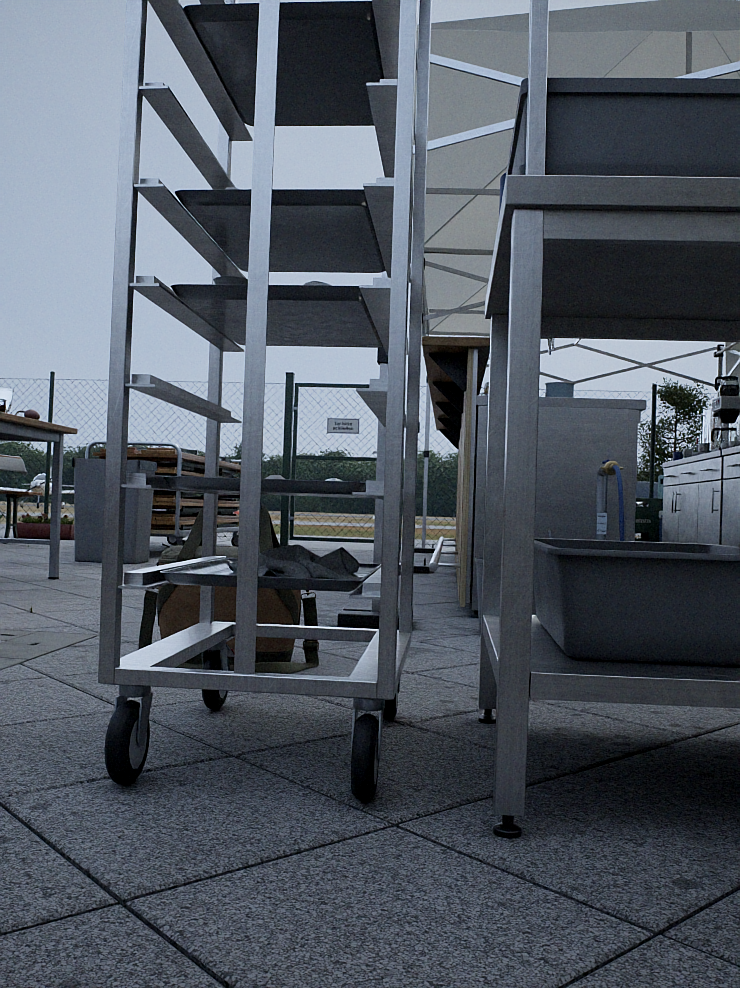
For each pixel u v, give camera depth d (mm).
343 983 787
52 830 1125
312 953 840
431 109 4122
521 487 1160
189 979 784
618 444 3543
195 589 2312
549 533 3516
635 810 1283
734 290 1540
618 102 1189
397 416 1274
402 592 1805
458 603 4136
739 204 1128
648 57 4903
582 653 1254
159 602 2337
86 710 1784
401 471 1273
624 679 1145
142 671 1302
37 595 3848
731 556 1204
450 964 827
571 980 811
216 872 1023
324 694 1278
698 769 1504
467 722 1797
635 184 1140
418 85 1815
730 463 5741
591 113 1192
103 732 1616
